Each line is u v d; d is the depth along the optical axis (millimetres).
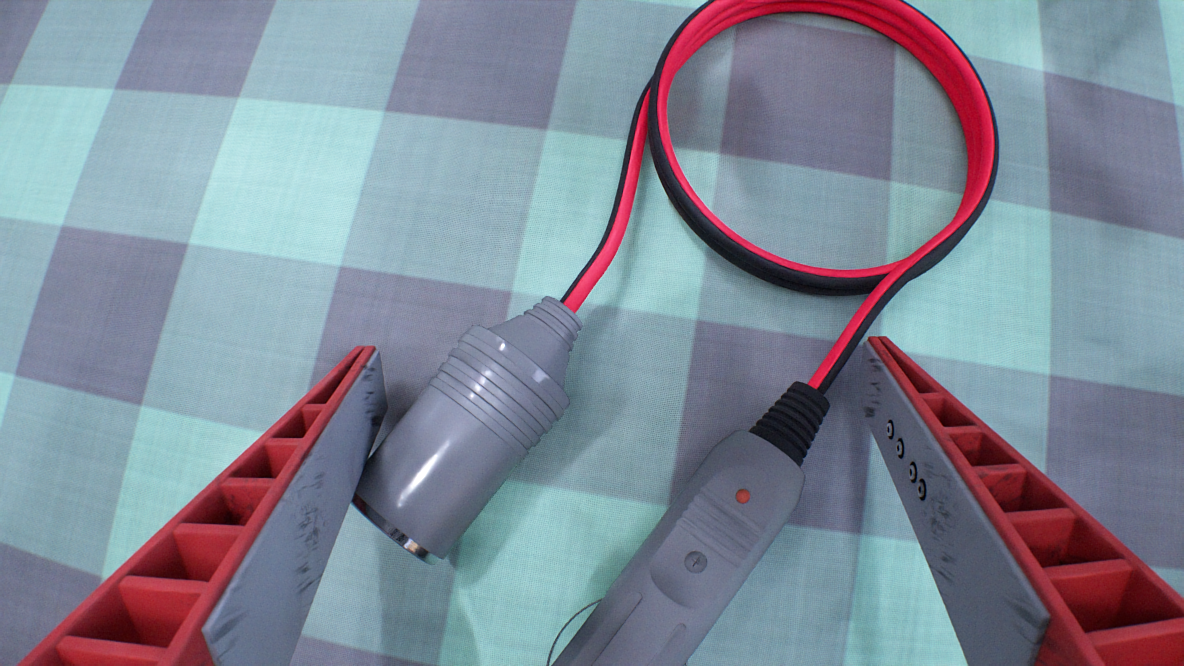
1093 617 101
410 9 217
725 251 186
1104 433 179
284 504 122
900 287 177
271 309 194
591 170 201
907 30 202
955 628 121
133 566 104
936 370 185
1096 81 206
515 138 205
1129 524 173
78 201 205
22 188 207
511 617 173
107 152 209
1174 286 189
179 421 187
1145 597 96
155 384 190
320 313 194
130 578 102
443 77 210
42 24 224
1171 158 199
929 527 135
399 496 156
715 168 201
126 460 185
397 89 210
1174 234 193
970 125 198
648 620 153
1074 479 177
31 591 176
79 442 186
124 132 210
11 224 204
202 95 212
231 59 215
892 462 155
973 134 194
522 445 166
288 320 193
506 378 163
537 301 193
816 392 171
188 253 199
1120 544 102
